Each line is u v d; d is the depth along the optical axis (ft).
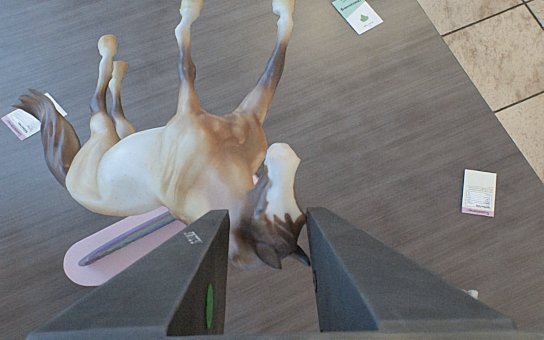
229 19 1.711
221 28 1.702
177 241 0.352
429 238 1.585
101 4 1.691
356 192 1.603
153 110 1.619
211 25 1.702
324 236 0.357
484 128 1.683
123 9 1.692
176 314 0.211
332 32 1.727
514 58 4.474
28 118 1.576
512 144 1.677
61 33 1.657
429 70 1.719
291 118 1.646
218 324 0.379
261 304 1.503
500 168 1.655
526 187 1.646
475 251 1.585
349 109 1.667
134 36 1.673
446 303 0.213
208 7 1.716
